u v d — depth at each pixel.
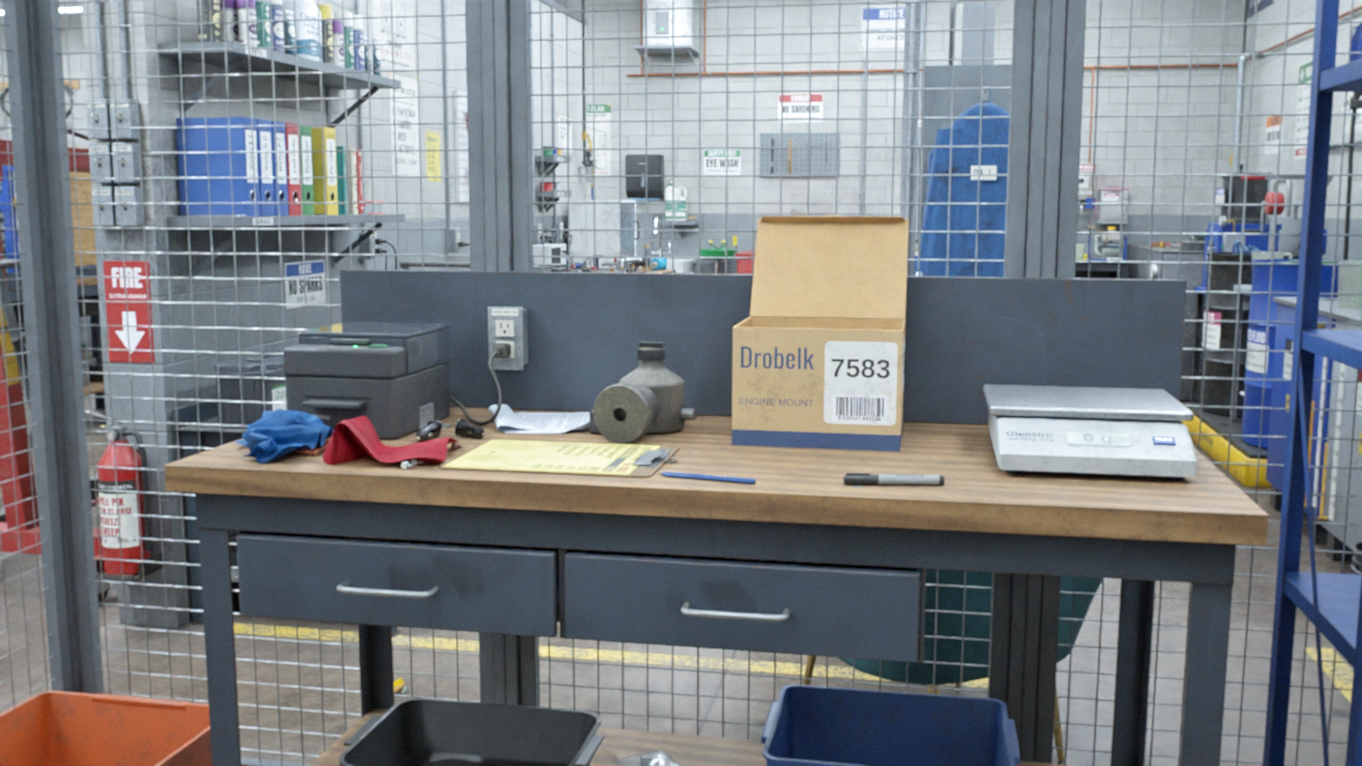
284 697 3.306
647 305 2.308
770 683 3.412
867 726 2.185
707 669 3.515
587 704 3.267
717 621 1.754
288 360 2.085
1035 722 2.327
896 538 1.701
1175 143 9.241
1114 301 2.148
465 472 1.823
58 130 2.537
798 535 1.727
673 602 1.763
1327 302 5.087
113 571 3.685
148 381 3.742
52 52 2.514
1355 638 1.826
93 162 3.628
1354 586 2.077
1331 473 4.597
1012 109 2.175
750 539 1.741
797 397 1.997
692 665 3.543
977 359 2.206
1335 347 1.910
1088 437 1.804
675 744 2.365
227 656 1.933
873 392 1.973
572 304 2.335
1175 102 9.202
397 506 1.837
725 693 3.342
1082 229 9.452
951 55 5.065
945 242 4.670
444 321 2.388
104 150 3.616
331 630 3.828
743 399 2.015
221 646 1.933
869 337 1.962
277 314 4.382
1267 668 3.518
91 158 3.628
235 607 4.045
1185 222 9.304
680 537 1.760
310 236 4.601
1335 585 2.083
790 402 2.001
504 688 2.503
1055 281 2.163
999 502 1.642
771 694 3.335
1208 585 1.635
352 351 2.062
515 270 2.389
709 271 10.046
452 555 1.818
